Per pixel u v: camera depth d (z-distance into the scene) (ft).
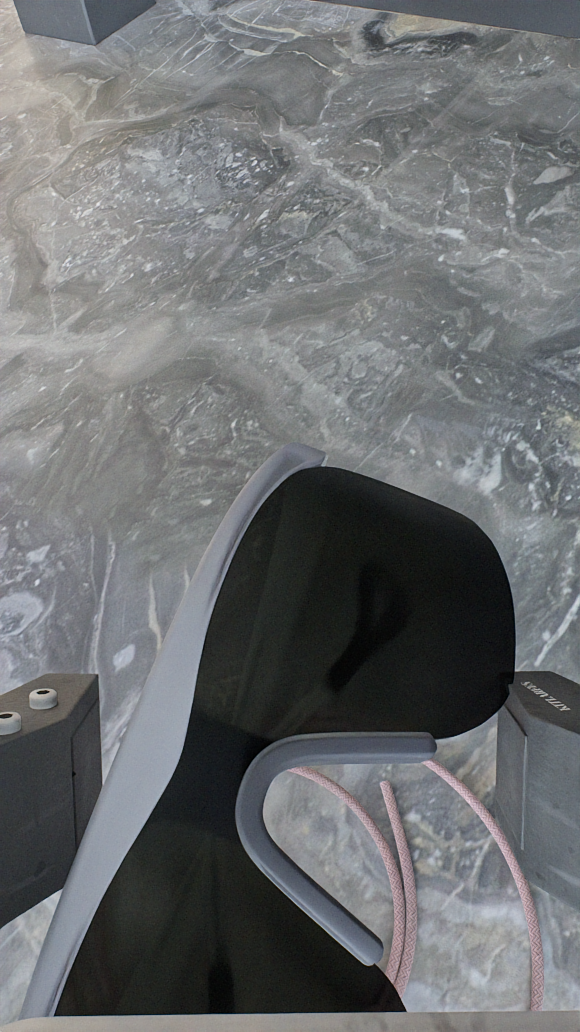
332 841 0.768
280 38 1.789
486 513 0.973
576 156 1.395
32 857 0.393
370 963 0.382
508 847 0.738
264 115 1.596
